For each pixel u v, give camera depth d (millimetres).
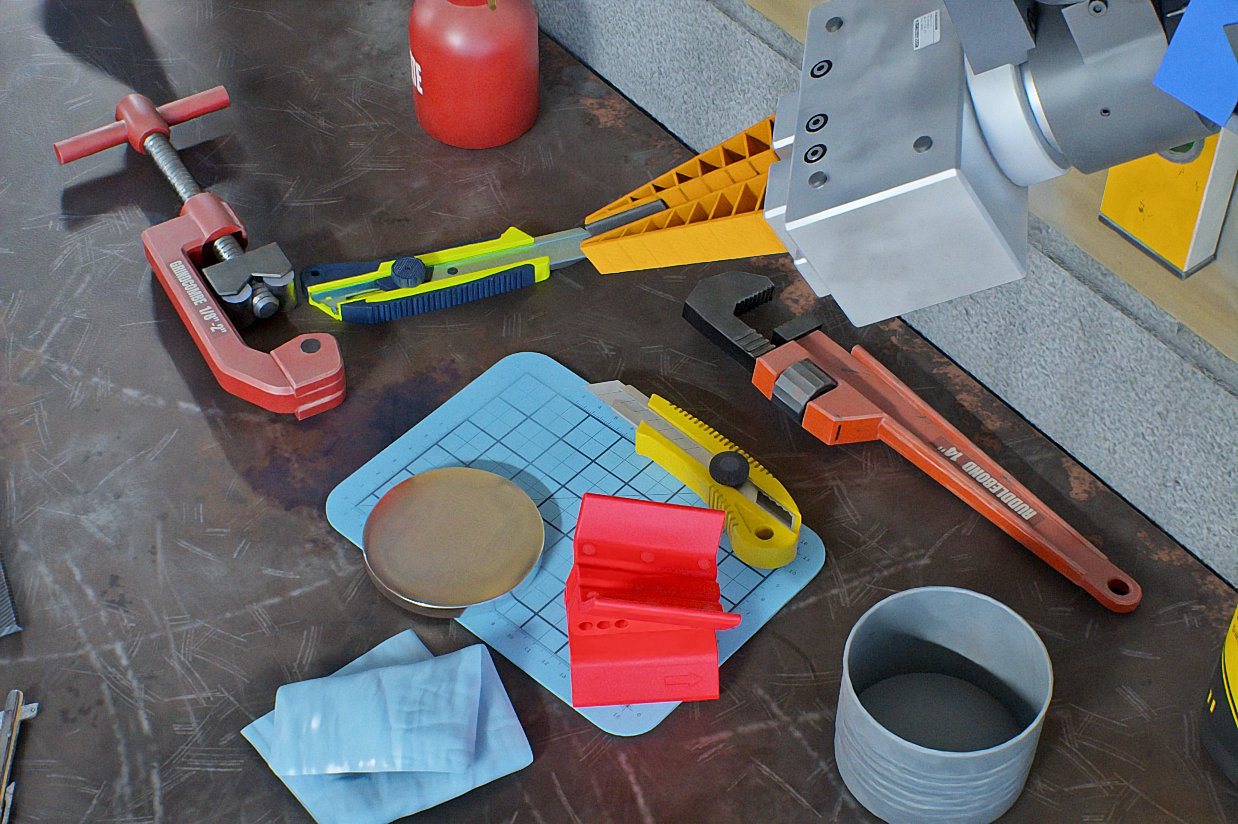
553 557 1204
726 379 1301
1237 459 1150
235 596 1189
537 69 1433
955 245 686
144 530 1220
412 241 1381
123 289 1350
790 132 742
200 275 1359
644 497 1233
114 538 1216
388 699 1107
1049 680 1063
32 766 1113
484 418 1273
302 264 1366
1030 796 1105
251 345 1318
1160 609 1186
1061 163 701
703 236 749
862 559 1209
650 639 1132
